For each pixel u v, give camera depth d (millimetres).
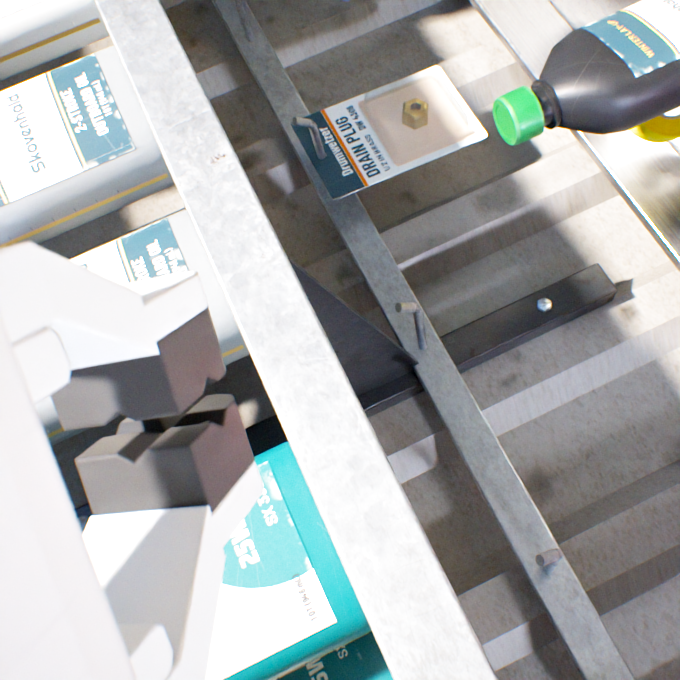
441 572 314
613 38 465
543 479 621
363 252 668
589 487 614
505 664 565
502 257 711
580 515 600
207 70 820
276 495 405
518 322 633
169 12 894
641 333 642
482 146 767
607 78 452
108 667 64
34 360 71
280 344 365
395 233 708
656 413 634
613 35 467
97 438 675
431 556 317
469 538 607
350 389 352
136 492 101
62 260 78
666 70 451
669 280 660
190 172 414
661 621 568
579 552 573
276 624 382
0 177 507
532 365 640
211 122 428
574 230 715
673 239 617
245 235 393
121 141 513
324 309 480
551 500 613
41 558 58
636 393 643
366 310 701
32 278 73
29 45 608
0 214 506
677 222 624
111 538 100
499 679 562
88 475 103
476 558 600
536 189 713
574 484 616
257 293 378
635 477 614
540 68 706
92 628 63
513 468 575
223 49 829
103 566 98
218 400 111
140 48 458
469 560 600
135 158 516
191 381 99
